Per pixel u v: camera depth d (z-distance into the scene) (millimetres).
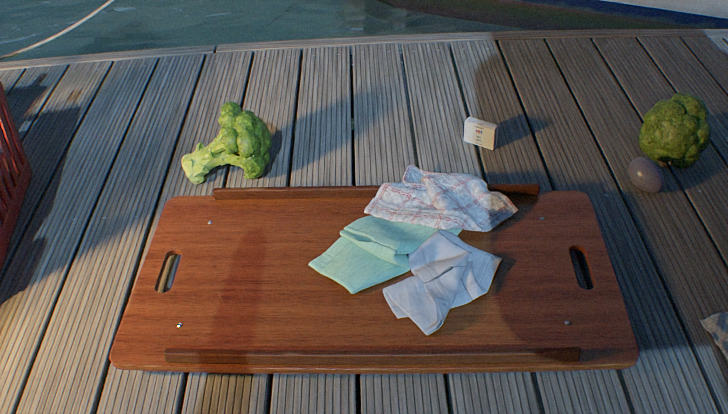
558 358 984
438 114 1583
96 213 1356
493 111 1585
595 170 1398
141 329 1071
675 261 1187
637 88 1646
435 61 1780
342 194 1297
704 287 1135
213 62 1828
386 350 995
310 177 1418
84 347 1090
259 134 1366
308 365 1008
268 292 1124
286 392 1015
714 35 1866
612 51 1797
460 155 1457
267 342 1044
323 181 1406
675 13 2901
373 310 1086
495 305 1083
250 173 1374
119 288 1192
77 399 1011
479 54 1802
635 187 1352
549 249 1175
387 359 993
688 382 988
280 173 1433
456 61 1776
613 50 1802
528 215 1245
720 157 1434
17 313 1152
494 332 1041
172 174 1446
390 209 1246
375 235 1160
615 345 1008
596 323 1043
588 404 973
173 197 1327
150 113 1641
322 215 1268
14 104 1716
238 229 1247
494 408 978
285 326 1067
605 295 1087
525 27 3362
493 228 1222
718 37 1856
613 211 1298
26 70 1862
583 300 1081
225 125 1349
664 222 1268
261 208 1291
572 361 990
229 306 1103
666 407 958
